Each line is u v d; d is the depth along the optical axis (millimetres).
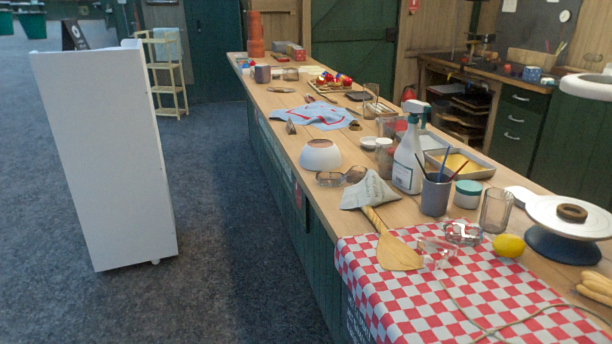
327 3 3828
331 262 1634
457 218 1024
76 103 1778
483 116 4388
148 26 4793
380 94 4390
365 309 793
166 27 4884
